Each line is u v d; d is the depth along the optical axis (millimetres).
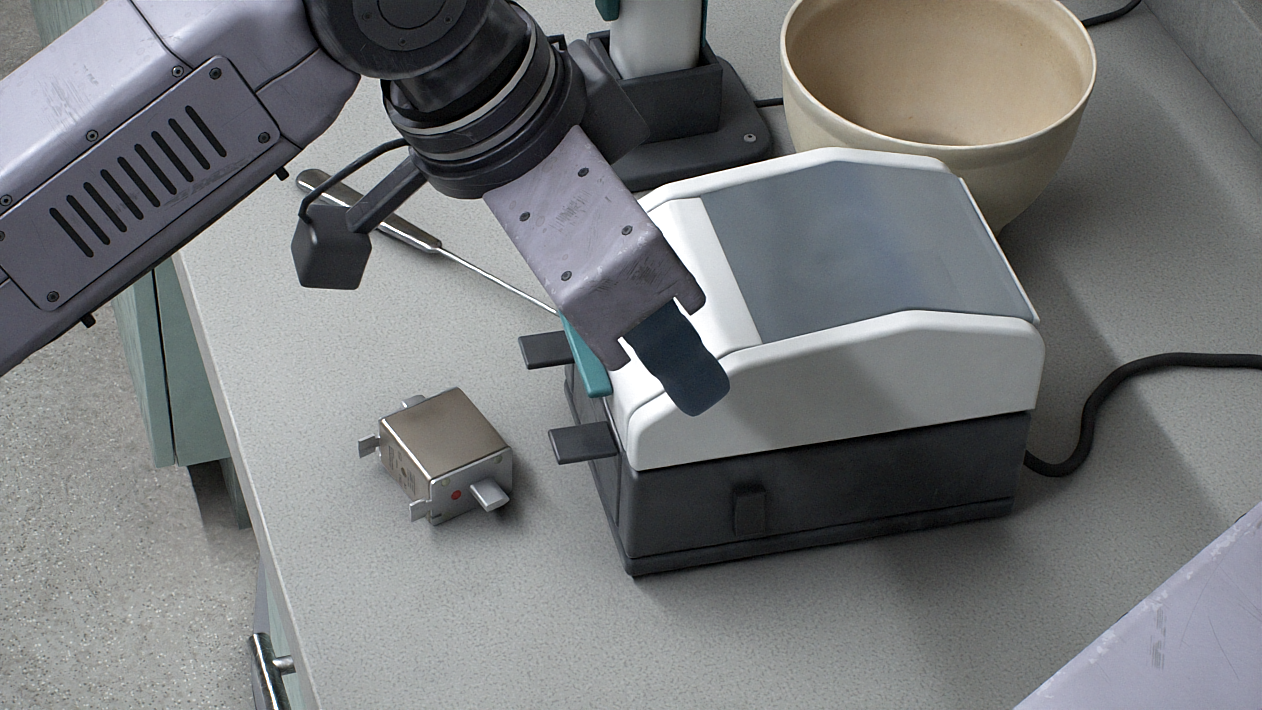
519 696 1104
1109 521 1193
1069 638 1139
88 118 823
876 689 1113
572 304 860
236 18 828
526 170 904
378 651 1120
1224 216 1362
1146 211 1363
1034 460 1194
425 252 1318
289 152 865
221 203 863
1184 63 1463
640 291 868
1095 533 1187
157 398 2250
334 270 937
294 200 1345
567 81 910
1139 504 1202
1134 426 1241
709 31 1470
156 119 832
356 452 1209
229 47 832
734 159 1366
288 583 1147
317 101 858
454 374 1251
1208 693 531
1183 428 1241
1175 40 1477
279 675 1245
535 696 1104
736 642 1130
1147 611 541
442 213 1341
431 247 1301
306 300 1287
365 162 923
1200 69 1455
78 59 843
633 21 1325
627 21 1326
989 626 1142
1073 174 1384
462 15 857
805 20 1318
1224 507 1202
